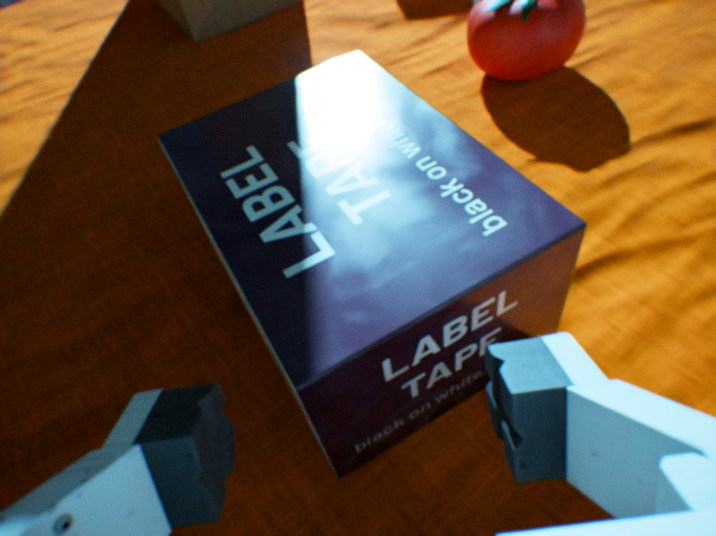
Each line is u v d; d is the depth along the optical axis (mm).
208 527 158
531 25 249
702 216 207
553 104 267
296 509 157
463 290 126
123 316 216
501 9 255
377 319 124
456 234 138
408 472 160
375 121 176
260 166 168
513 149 249
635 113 253
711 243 199
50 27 422
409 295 128
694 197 214
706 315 180
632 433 70
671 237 203
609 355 175
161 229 247
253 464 168
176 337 205
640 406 71
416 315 124
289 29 361
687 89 260
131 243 243
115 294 224
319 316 127
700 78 264
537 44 251
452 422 168
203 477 86
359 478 161
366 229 144
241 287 137
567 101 267
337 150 168
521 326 155
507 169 152
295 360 120
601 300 189
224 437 96
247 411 180
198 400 89
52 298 228
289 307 130
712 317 179
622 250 202
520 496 151
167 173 274
